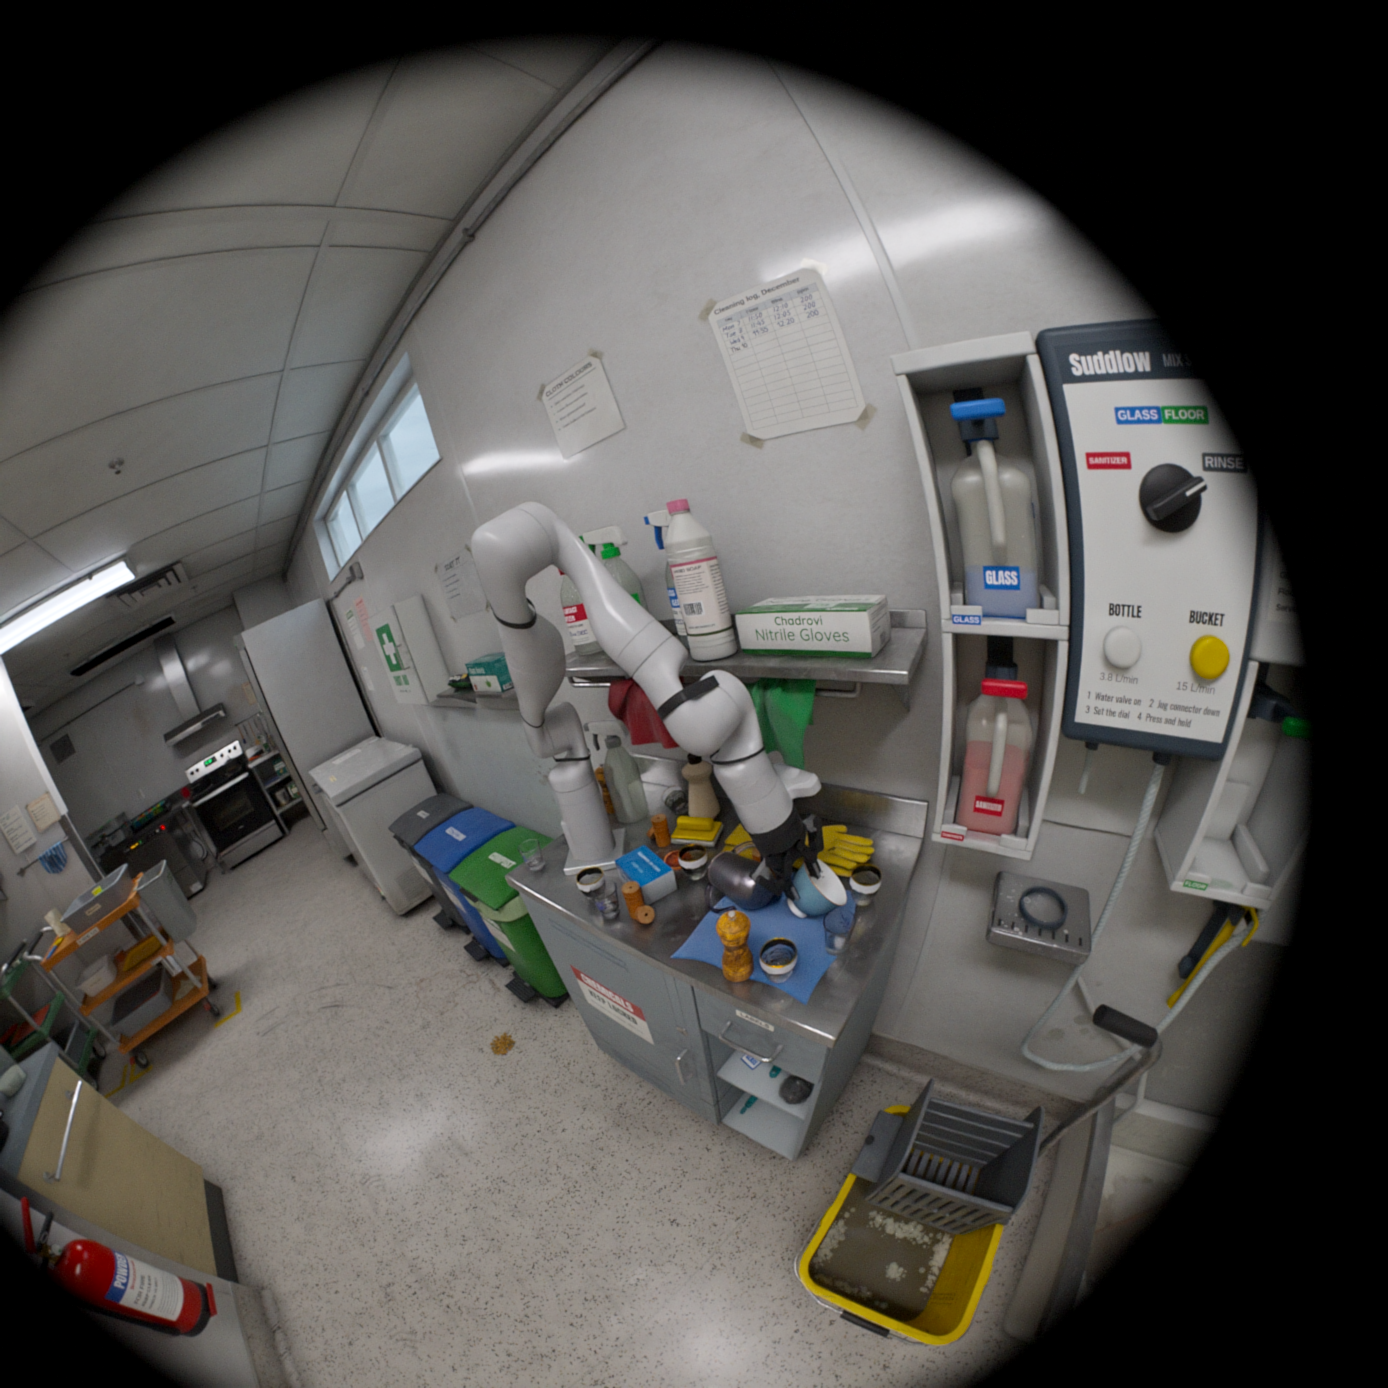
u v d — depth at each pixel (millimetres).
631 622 493
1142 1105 326
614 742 1024
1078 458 205
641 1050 1045
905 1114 633
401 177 405
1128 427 145
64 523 911
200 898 3527
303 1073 1526
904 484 472
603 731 1025
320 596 3015
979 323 250
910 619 567
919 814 689
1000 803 471
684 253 440
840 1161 800
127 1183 565
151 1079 1455
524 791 1869
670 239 432
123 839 3117
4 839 1286
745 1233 715
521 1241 824
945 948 746
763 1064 826
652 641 492
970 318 254
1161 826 305
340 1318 565
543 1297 655
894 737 690
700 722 481
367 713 3329
